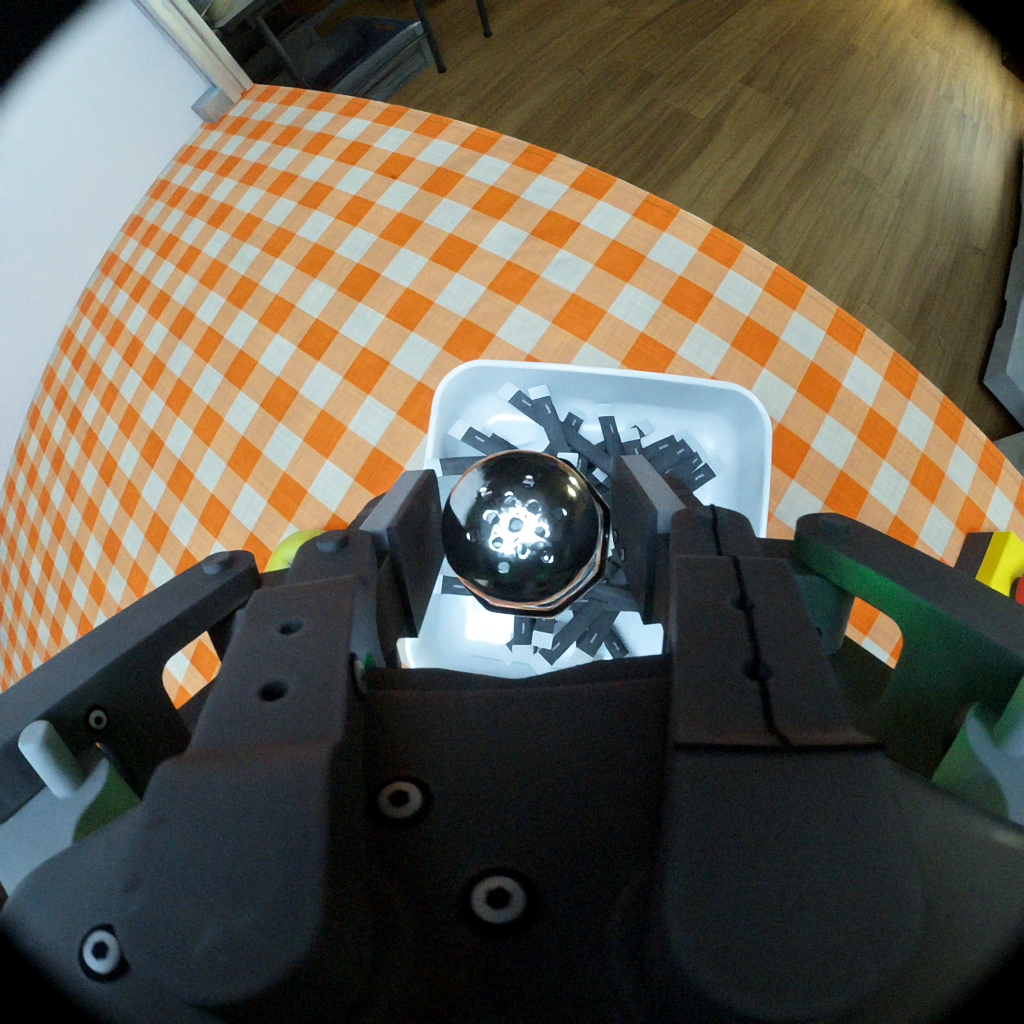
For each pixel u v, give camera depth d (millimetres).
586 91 1205
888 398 299
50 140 259
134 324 407
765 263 318
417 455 346
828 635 61
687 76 1162
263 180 393
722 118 1137
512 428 327
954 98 995
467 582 89
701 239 326
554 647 265
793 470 308
